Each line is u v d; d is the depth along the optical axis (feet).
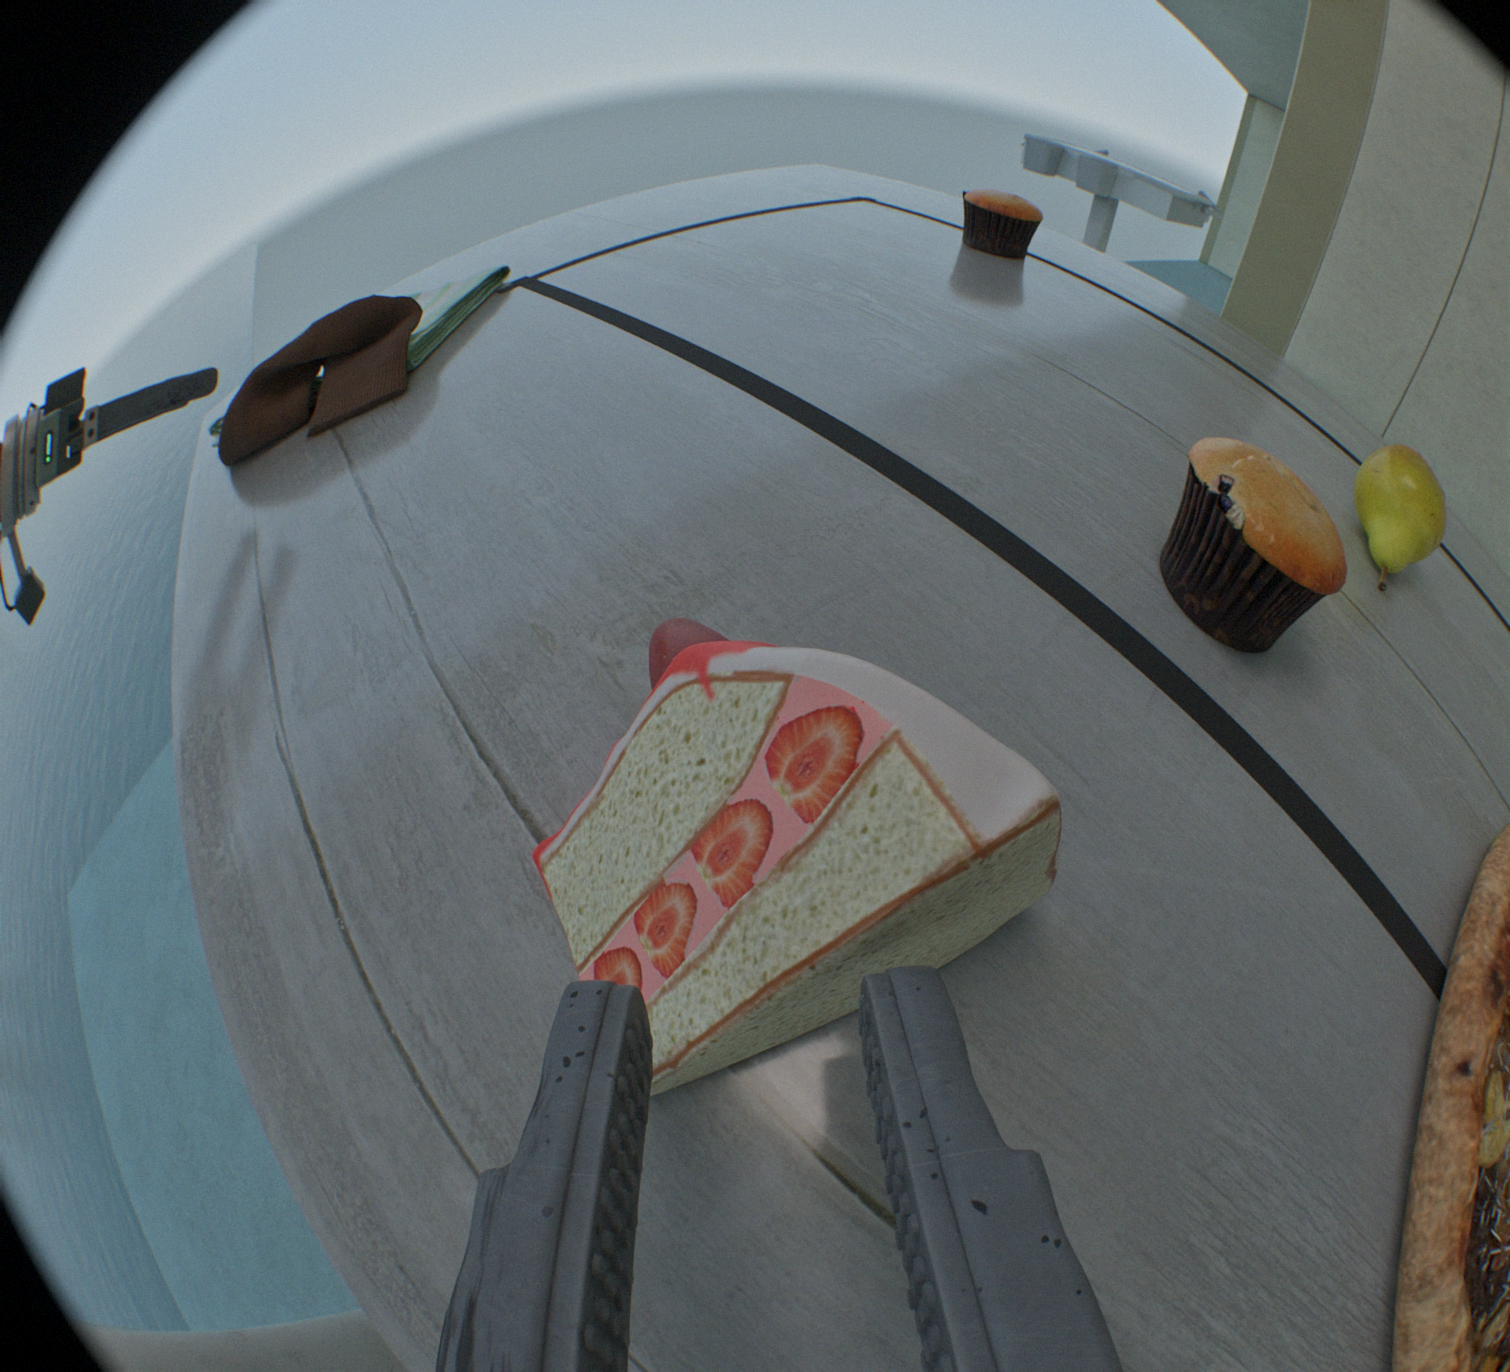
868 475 0.772
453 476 0.742
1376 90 0.553
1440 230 0.836
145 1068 1.815
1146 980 0.489
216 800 0.470
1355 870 0.555
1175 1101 0.437
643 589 0.648
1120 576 0.728
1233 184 10.416
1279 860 0.555
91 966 1.927
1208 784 0.591
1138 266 10.431
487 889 0.479
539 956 0.458
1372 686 0.708
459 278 1.261
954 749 0.327
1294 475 0.587
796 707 0.353
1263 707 0.653
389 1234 0.318
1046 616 0.677
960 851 0.306
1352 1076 0.440
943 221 1.600
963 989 0.479
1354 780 0.618
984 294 1.202
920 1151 0.199
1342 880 0.549
